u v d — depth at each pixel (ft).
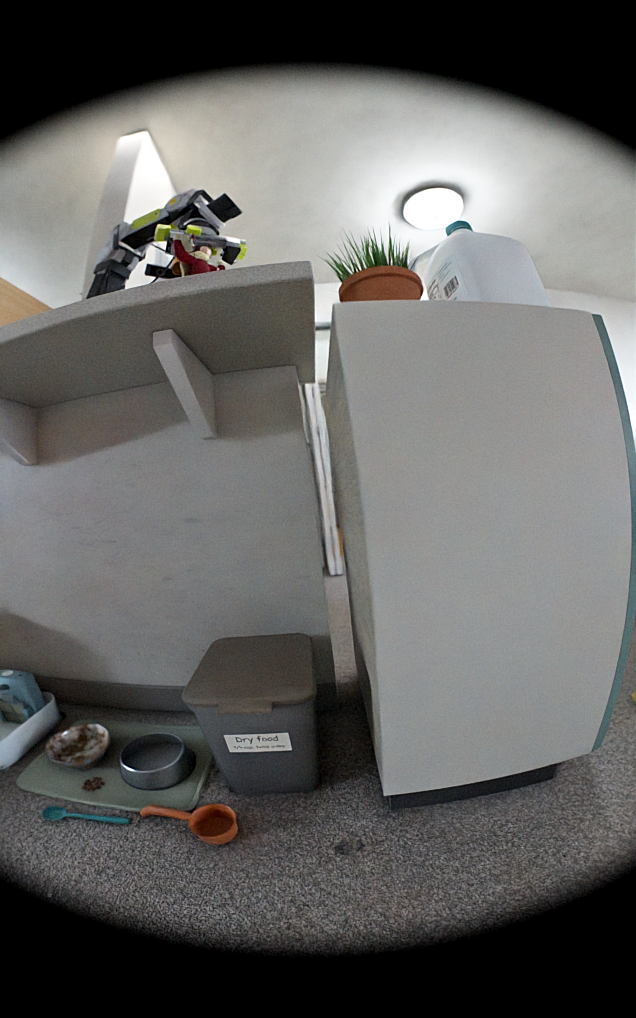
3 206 2.819
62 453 2.138
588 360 1.041
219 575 2.163
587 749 1.148
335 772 1.517
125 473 2.135
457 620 1.116
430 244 5.393
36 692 1.919
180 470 2.125
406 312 1.051
